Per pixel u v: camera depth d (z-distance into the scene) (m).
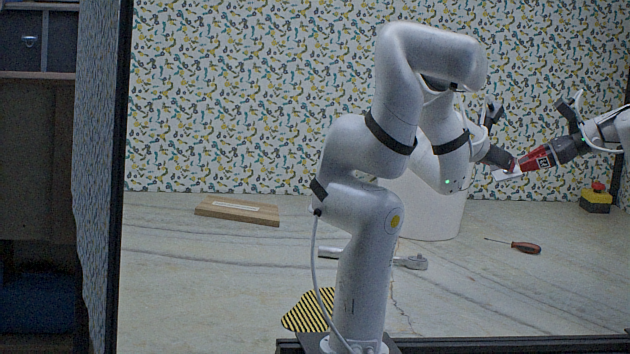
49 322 3.374
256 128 3.041
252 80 2.994
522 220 3.055
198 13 2.912
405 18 3.004
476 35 3.054
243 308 2.334
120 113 1.756
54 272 3.435
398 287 2.510
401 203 1.940
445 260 2.701
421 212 2.797
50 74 3.086
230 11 2.927
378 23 2.996
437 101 1.991
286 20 2.958
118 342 2.133
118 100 1.744
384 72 1.899
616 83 3.167
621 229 3.049
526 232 2.956
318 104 3.044
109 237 1.817
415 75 2.061
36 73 3.088
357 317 1.985
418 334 2.269
